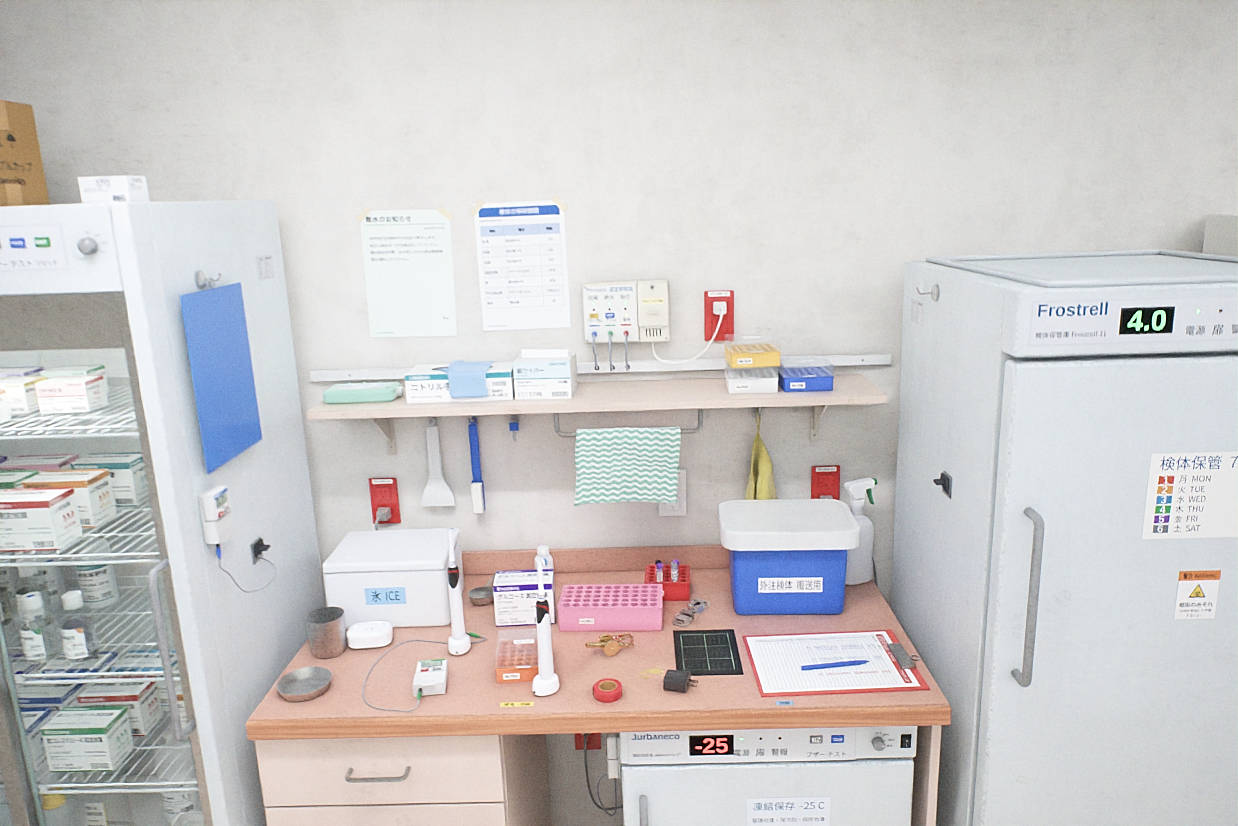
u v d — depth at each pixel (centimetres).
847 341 207.5
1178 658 151.0
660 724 159.2
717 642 182.8
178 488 149.2
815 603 192.7
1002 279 153.5
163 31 193.0
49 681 164.1
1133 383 139.7
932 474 180.1
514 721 159.3
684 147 197.6
